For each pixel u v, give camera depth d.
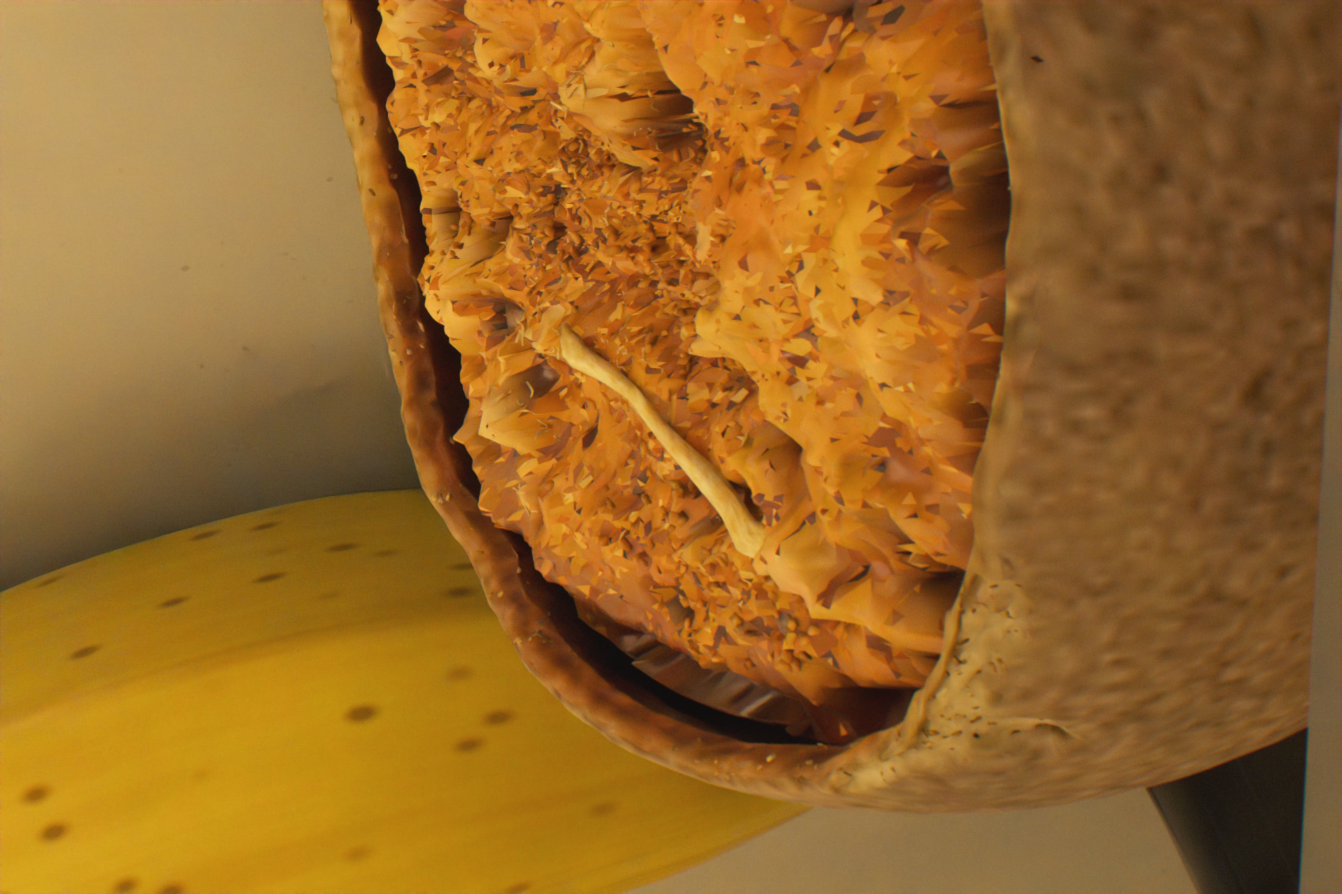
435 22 0.158
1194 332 0.109
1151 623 0.116
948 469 0.119
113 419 0.204
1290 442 0.112
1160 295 0.108
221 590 0.193
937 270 0.113
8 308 0.197
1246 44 0.107
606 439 0.147
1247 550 0.114
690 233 0.138
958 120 0.113
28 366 0.200
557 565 0.151
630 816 0.185
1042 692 0.119
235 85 0.186
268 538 0.199
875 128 0.118
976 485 0.113
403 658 0.184
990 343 0.113
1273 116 0.107
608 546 0.145
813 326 0.123
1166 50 0.107
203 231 0.194
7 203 0.191
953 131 0.113
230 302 0.198
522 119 0.150
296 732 0.185
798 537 0.128
